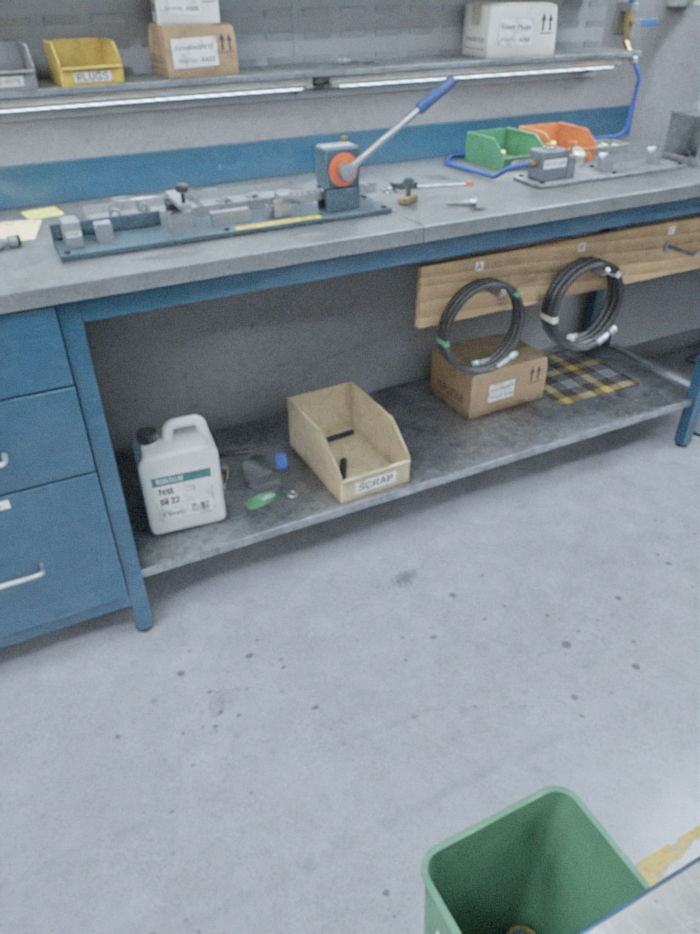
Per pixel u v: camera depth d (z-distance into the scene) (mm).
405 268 2253
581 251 1918
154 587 1905
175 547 1756
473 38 1875
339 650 1722
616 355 2613
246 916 1235
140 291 1339
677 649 1714
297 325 2184
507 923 1176
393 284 2263
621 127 2320
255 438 2166
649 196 1752
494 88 2075
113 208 1541
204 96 1580
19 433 1360
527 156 1928
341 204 1564
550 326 1938
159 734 1535
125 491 1949
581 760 1475
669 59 2295
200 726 1550
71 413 1386
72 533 1524
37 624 1603
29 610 1574
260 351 2173
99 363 1967
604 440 2482
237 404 2232
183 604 1852
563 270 1892
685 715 1561
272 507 1885
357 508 1907
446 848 937
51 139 1645
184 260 1344
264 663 1691
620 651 1711
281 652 1718
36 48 1533
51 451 1408
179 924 1225
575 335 2016
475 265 1785
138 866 1306
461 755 1487
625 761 1472
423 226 1515
